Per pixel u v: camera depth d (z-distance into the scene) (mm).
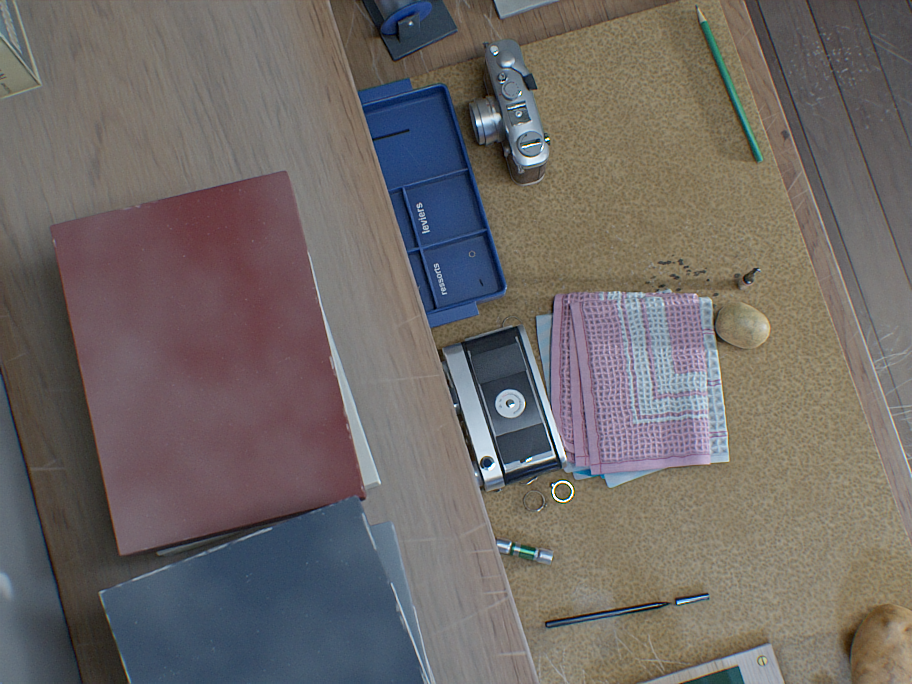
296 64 750
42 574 693
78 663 702
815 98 2311
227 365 624
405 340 727
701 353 1426
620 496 1430
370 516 714
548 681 1401
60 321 728
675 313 1429
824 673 1404
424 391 723
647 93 1494
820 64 2320
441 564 710
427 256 1463
